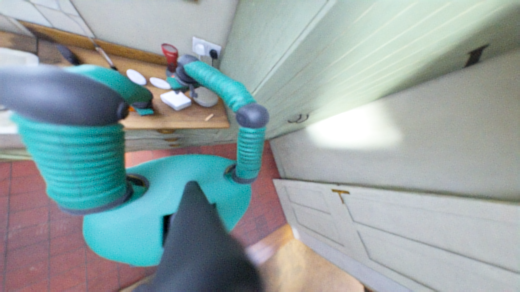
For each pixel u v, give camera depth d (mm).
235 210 525
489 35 400
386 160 912
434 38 370
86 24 485
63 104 124
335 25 276
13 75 108
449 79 652
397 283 875
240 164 391
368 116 956
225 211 504
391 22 293
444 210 622
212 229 85
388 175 917
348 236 1072
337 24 274
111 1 438
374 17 273
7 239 768
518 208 476
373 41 341
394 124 847
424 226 698
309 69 413
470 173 647
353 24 281
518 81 523
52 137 141
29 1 404
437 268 691
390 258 864
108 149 185
